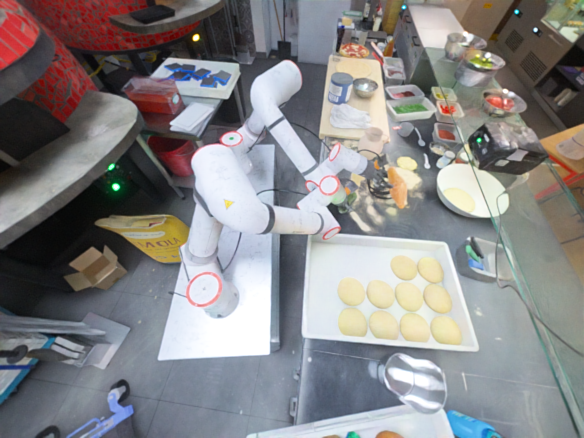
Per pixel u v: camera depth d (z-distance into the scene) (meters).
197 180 0.530
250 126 1.095
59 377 1.426
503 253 0.912
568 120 2.869
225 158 0.522
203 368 1.477
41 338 1.374
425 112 1.460
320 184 0.810
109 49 2.073
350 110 1.440
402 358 0.760
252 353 0.800
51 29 2.011
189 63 1.789
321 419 0.680
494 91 1.081
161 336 1.567
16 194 0.882
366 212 1.096
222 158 0.518
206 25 3.545
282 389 1.432
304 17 3.292
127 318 1.620
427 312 0.845
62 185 0.913
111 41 2.023
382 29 2.364
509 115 1.002
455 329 0.772
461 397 0.720
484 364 0.771
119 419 1.257
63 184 0.916
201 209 0.588
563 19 3.440
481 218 1.100
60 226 1.672
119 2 1.844
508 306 0.878
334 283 0.892
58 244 1.595
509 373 0.760
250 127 1.100
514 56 3.855
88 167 0.970
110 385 1.413
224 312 0.825
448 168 1.137
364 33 2.052
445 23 1.762
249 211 0.476
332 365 0.755
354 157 0.854
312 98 3.236
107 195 1.838
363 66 1.852
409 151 1.346
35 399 1.365
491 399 0.720
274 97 0.774
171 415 1.347
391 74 1.811
